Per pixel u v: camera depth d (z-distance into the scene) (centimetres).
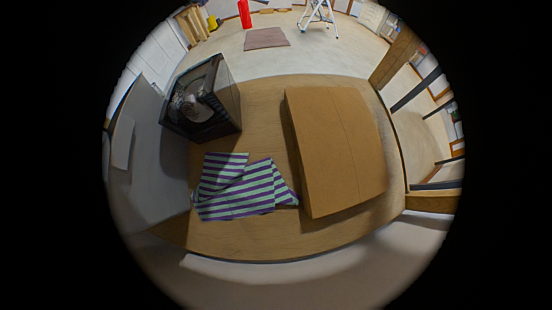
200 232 29.9
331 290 13.9
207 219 30.9
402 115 63.8
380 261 16.3
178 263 19.8
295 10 130.7
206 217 31.0
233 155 35.1
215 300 9.9
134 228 6.7
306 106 33.7
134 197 9.7
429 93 81.2
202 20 61.4
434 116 68.2
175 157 28.0
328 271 21.8
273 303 12.3
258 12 126.6
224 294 13.2
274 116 37.7
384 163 30.0
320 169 30.0
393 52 19.1
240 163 33.8
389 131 36.8
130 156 10.2
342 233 29.9
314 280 19.4
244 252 29.0
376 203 31.4
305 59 72.9
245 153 35.1
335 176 29.6
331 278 18.4
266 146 35.7
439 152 56.5
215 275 20.8
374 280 11.0
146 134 15.4
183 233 29.3
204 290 12.3
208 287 14.1
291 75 41.7
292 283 19.7
